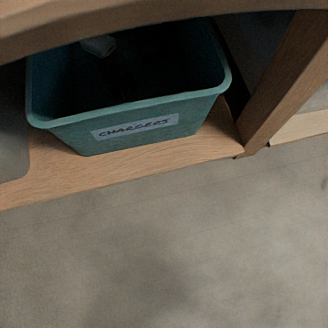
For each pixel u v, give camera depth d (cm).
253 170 46.7
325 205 44.6
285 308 39.9
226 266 42.3
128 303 40.8
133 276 42.1
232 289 41.2
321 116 41.9
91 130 30.3
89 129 29.9
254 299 40.6
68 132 29.3
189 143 40.8
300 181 46.0
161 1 12.5
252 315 39.8
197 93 26.2
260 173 46.5
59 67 38.0
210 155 40.2
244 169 46.8
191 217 44.6
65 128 28.0
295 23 19.7
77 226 44.4
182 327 39.6
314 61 19.5
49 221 44.7
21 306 40.5
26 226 44.5
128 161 40.1
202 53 32.5
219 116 42.0
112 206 45.3
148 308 40.6
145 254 43.1
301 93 25.4
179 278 41.9
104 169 39.9
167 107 28.6
